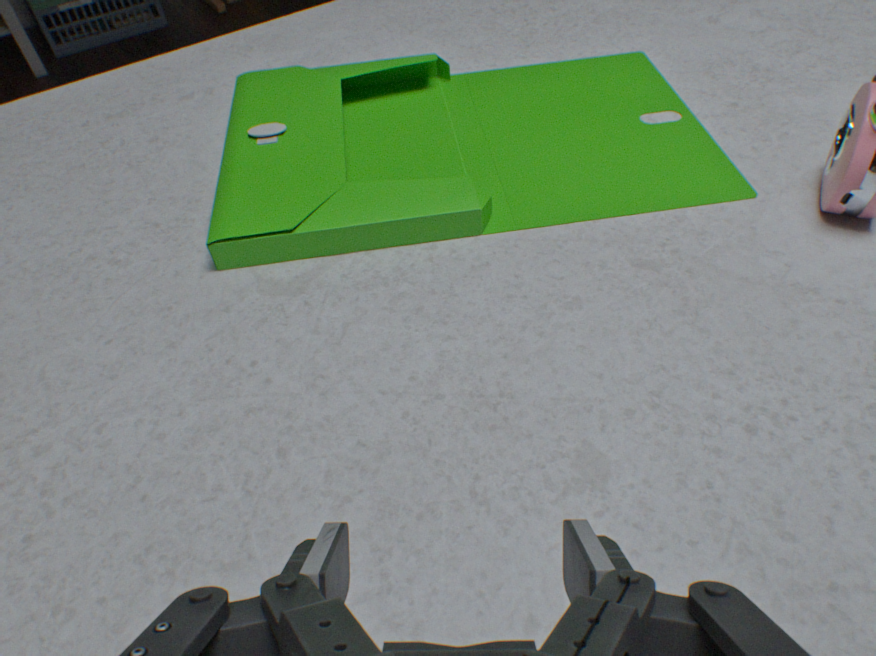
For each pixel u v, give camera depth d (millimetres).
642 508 307
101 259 460
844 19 649
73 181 533
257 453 341
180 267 449
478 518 308
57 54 2644
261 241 430
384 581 290
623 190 476
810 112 535
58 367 392
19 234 487
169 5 2977
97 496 329
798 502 304
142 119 598
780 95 556
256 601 153
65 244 475
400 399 359
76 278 448
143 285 438
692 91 570
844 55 598
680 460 323
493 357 376
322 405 360
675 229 444
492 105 574
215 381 377
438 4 740
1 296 440
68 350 401
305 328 401
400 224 436
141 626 284
